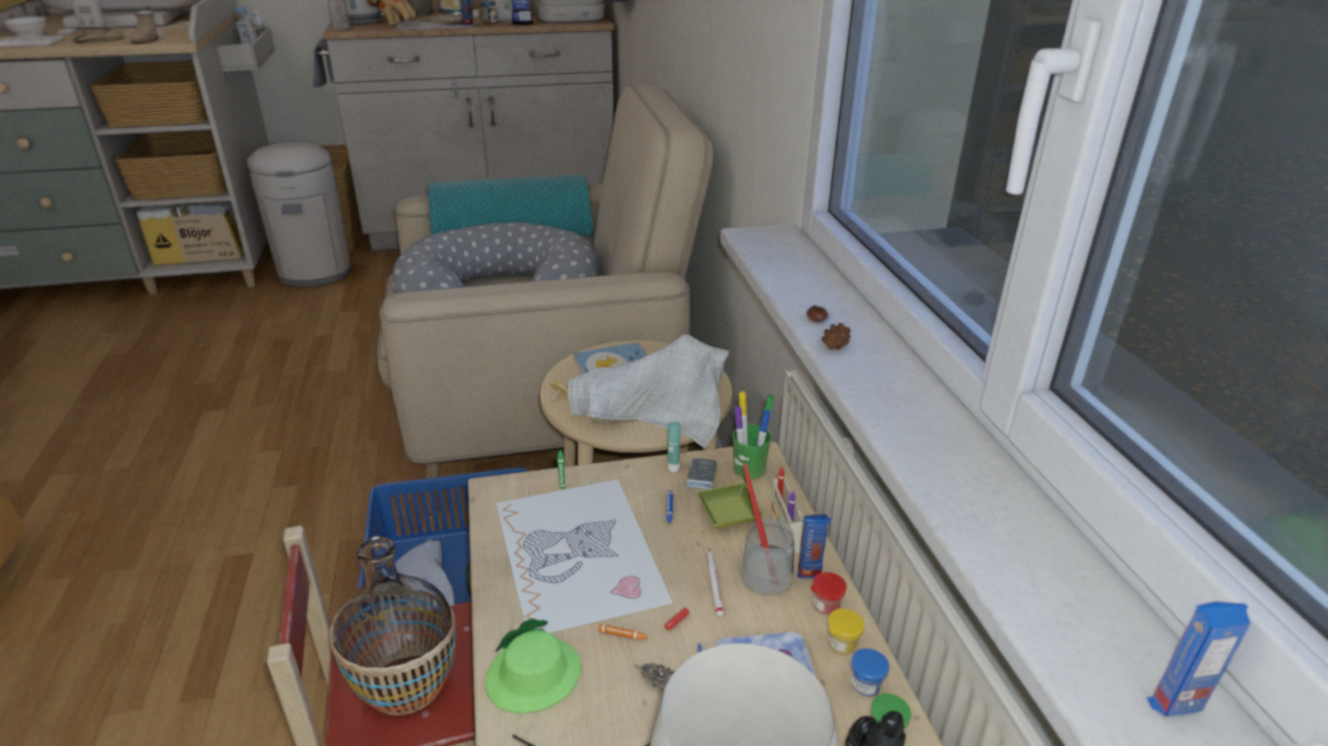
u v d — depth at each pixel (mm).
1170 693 678
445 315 1856
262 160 3041
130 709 1677
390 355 1891
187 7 3307
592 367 1796
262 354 2851
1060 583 817
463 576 1982
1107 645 754
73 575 1984
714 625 1196
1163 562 737
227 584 1962
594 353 1846
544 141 3434
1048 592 807
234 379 2716
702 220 2294
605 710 1077
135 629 1848
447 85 3248
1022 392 922
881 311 1279
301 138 3660
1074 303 870
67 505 2194
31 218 2949
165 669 1759
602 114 3425
